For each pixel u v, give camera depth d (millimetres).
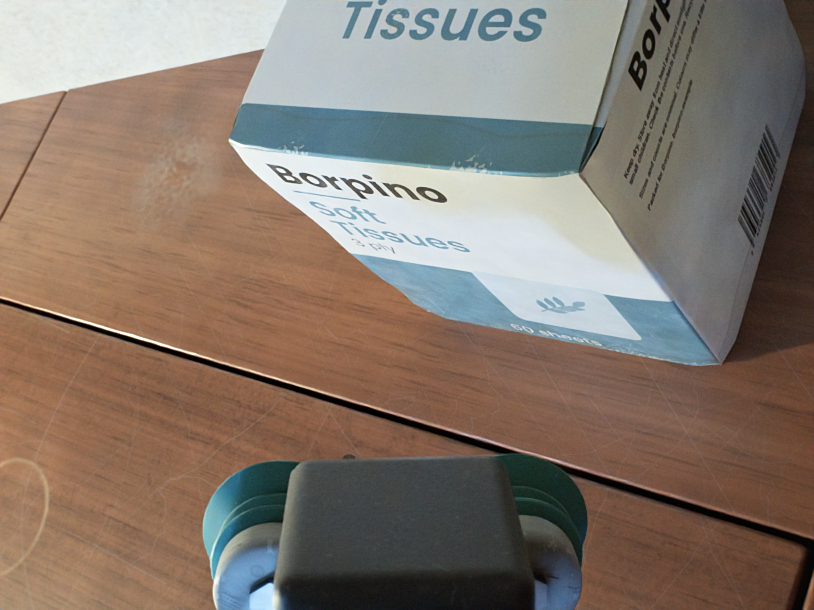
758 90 343
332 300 448
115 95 572
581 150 264
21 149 592
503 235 310
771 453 340
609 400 373
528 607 137
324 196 334
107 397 486
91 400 490
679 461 353
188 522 437
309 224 470
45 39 568
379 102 302
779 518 331
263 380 463
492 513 150
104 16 543
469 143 281
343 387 427
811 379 344
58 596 453
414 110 295
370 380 423
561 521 226
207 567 423
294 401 436
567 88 273
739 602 327
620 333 356
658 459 356
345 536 145
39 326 527
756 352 355
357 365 428
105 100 574
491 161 275
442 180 289
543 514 225
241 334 463
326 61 319
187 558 430
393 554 141
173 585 428
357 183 313
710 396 357
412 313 426
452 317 411
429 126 290
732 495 341
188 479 445
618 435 366
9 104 614
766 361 353
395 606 136
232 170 507
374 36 314
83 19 549
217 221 498
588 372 381
